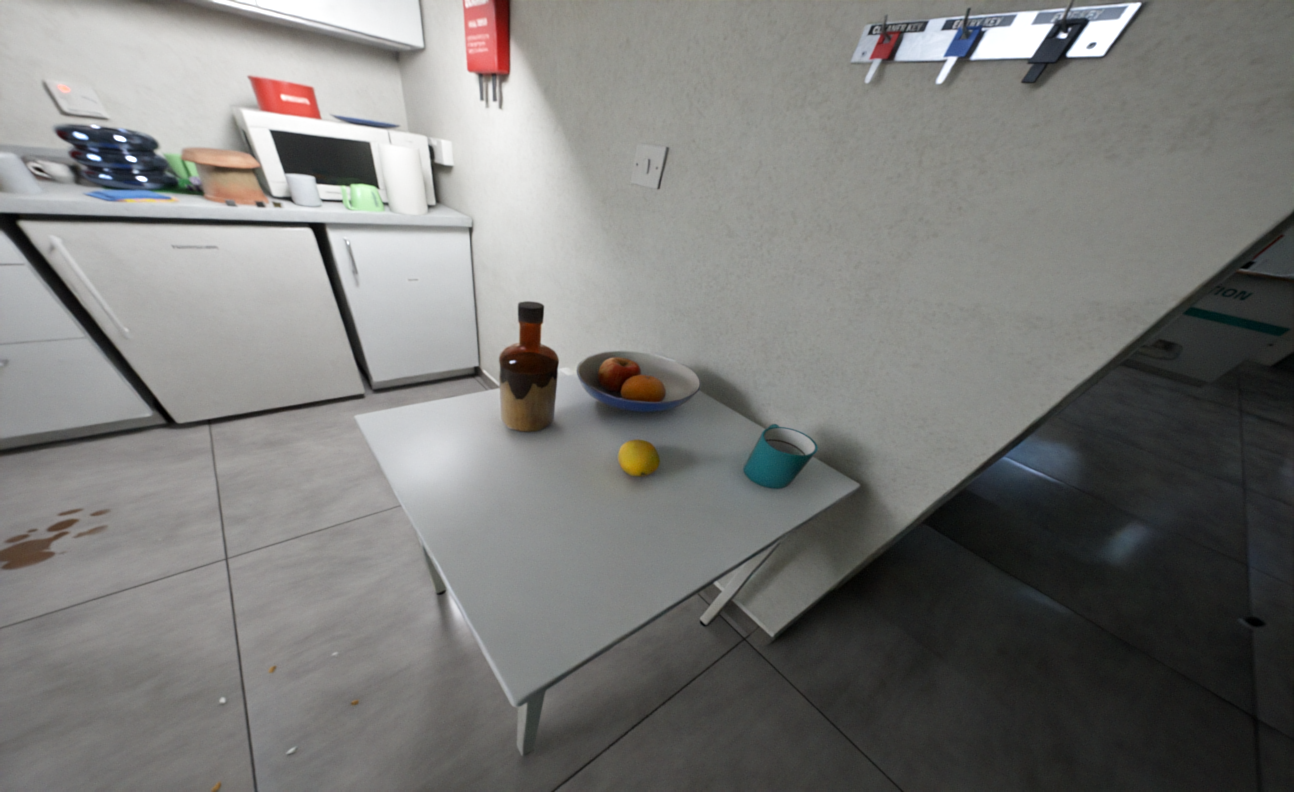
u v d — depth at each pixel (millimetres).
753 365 811
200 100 1351
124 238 1087
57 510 1144
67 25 1140
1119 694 1111
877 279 598
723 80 666
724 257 777
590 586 459
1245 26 336
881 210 566
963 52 447
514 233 1332
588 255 1083
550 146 1048
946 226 520
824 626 1162
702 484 632
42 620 915
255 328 1381
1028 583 1403
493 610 421
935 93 486
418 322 1682
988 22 433
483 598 430
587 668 984
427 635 998
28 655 858
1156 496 1989
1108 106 399
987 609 1289
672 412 800
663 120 775
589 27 830
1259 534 1836
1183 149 377
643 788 811
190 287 1223
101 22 1165
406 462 585
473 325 1830
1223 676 1201
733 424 793
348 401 1753
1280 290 3154
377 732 829
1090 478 2047
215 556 1094
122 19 1180
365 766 783
